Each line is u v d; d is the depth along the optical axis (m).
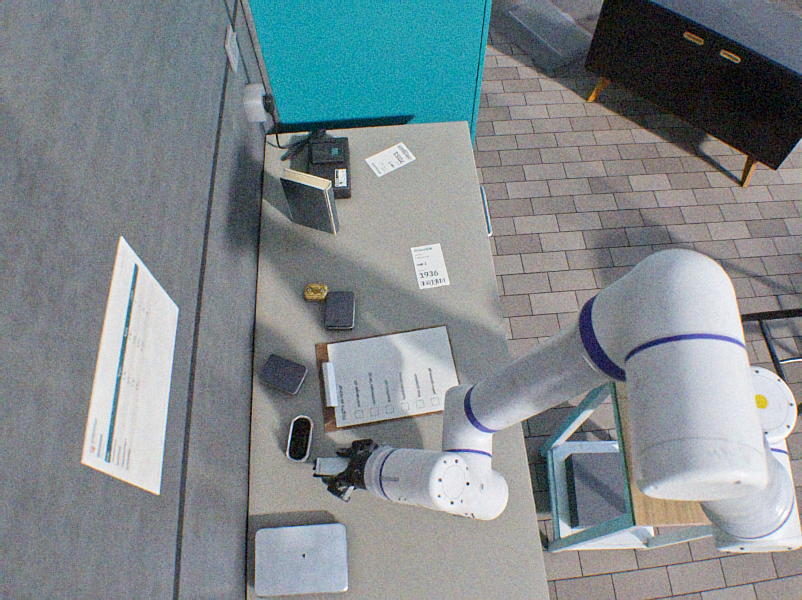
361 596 1.134
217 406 1.082
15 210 0.509
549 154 2.888
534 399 0.883
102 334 0.661
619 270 2.562
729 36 2.311
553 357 0.813
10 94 0.506
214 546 0.986
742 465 0.515
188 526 0.876
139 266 0.775
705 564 1.975
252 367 1.377
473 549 1.176
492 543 1.181
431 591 1.138
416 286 1.474
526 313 2.462
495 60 3.229
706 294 0.599
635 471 0.587
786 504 0.883
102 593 0.600
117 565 0.641
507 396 0.930
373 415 1.310
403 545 1.181
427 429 1.298
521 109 3.040
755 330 2.415
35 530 0.497
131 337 0.734
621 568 1.977
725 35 2.314
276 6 1.515
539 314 2.460
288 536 1.166
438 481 0.930
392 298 1.458
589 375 0.771
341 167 1.598
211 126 1.171
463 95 1.862
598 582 1.957
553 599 1.933
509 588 1.139
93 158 0.666
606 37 2.706
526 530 1.192
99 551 0.605
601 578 1.963
